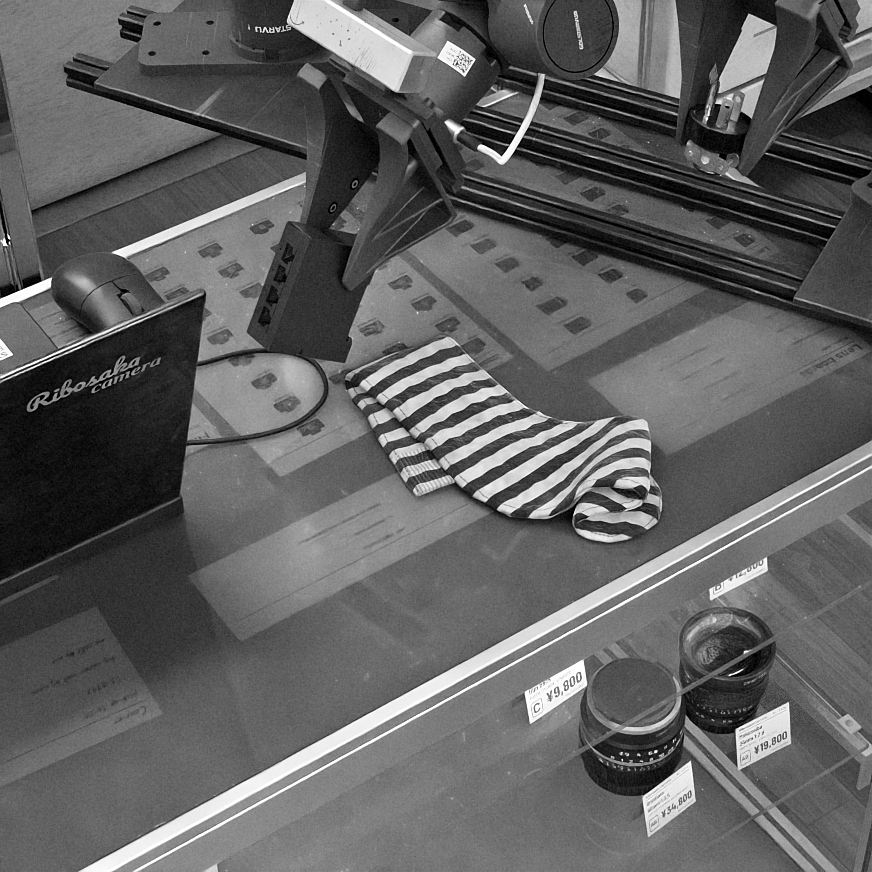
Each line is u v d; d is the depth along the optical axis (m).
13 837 1.106
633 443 1.272
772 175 3.007
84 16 2.822
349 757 1.156
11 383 1.032
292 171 3.033
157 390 1.128
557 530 1.259
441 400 1.317
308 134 1.263
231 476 1.296
